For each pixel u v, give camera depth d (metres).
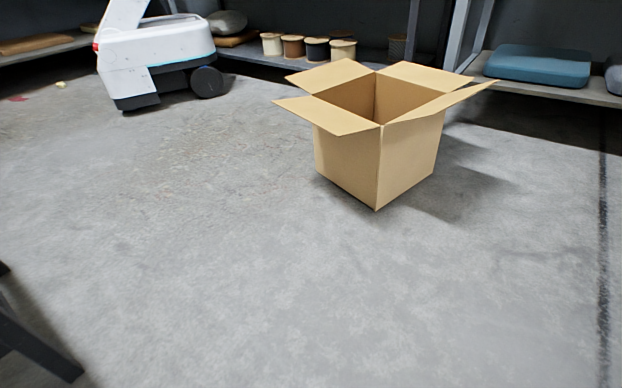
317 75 1.051
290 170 1.161
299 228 0.921
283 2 2.092
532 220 0.895
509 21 1.446
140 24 1.822
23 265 0.867
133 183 1.151
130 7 1.495
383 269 0.790
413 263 0.799
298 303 0.728
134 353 0.657
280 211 0.985
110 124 1.572
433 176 1.084
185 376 0.616
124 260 0.861
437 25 1.630
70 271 0.841
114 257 0.871
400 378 0.592
